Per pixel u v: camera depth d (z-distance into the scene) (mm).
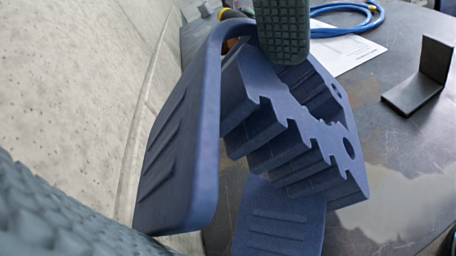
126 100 224
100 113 166
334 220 179
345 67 316
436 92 196
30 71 100
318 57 368
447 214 122
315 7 541
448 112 178
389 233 144
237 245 113
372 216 163
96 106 164
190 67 55
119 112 199
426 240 121
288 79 145
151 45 435
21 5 98
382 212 160
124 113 208
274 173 96
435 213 130
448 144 158
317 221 97
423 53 206
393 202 160
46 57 119
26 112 90
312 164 80
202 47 52
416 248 122
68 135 119
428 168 158
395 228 144
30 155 84
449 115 175
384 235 146
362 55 317
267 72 82
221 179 276
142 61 334
